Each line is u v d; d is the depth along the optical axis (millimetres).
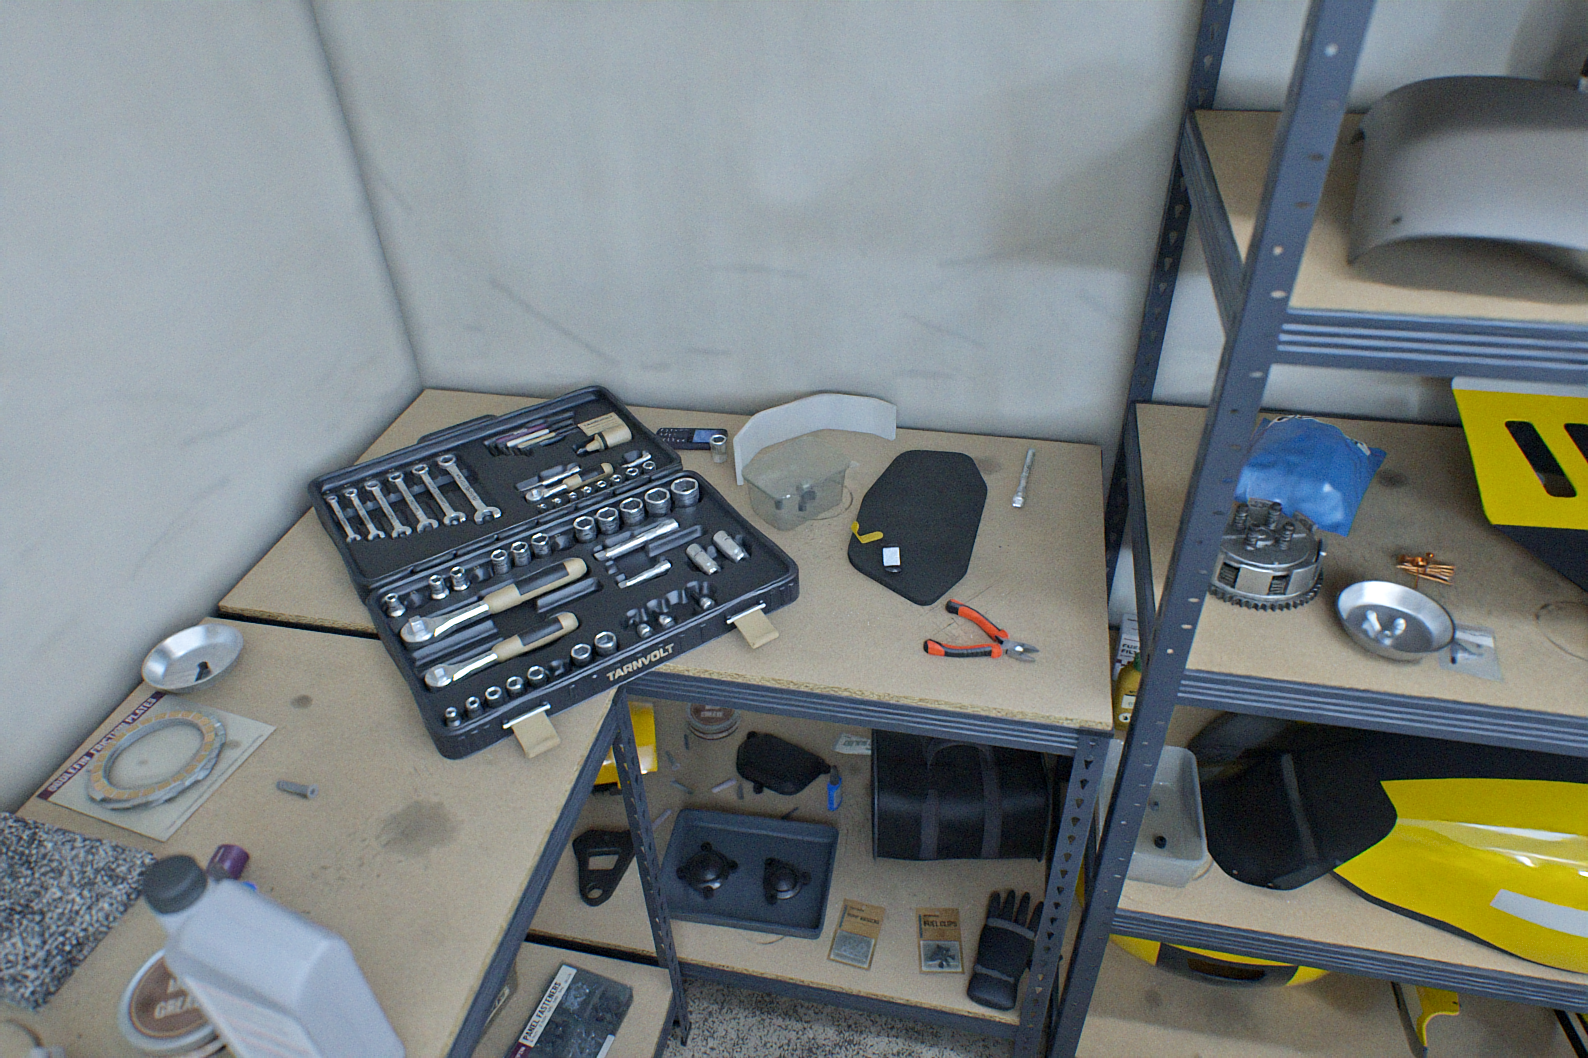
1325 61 746
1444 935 1379
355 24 1505
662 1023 1649
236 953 757
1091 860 1489
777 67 1416
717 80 1444
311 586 1432
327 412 1632
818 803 1972
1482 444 1292
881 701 1247
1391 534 1307
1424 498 1364
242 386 1443
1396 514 1339
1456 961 1350
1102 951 1480
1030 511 1512
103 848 1059
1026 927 1754
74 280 1167
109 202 1202
